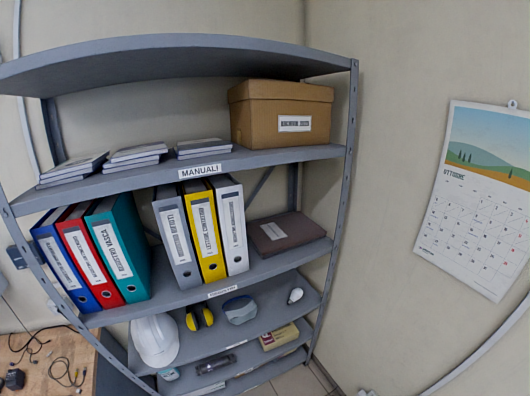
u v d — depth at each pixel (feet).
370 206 2.305
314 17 2.238
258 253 2.508
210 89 2.288
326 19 2.081
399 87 1.613
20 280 1.685
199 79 2.176
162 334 2.218
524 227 0.860
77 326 1.302
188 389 2.560
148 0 1.496
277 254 2.481
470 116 1.104
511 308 0.937
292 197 3.495
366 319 2.623
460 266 1.362
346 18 1.830
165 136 2.250
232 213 1.870
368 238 2.416
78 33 1.286
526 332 0.779
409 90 1.533
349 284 2.880
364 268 2.553
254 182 3.091
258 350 3.373
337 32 2.019
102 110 1.771
